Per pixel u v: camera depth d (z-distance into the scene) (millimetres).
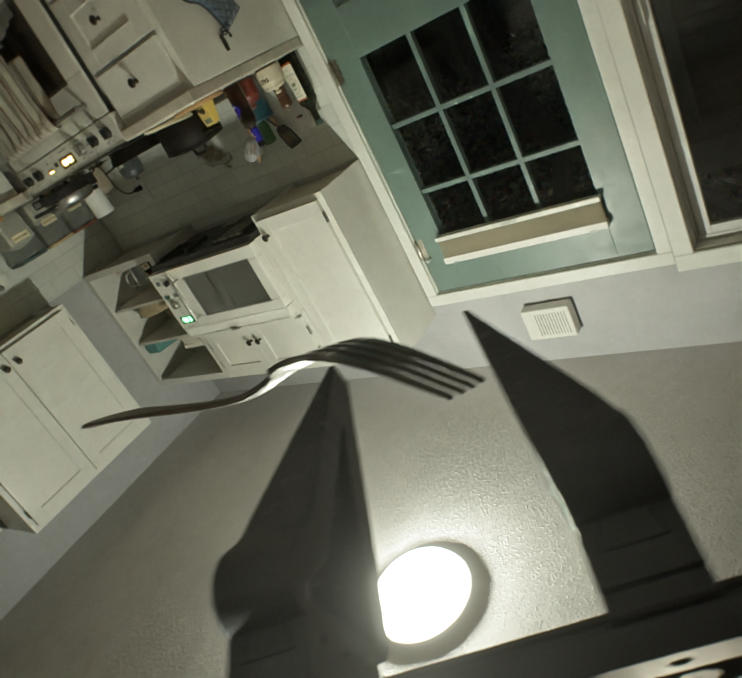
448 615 1795
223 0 2048
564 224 2274
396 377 166
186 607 2437
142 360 3729
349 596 167
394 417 2883
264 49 2215
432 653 1764
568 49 1962
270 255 2664
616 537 116
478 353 2862
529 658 112
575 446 122
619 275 2314
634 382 2319
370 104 2400
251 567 136
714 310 2219
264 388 213
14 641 2797
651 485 116
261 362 3125
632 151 2025
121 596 2703
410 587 1868
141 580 2733
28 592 3103
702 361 2244
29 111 2248
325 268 2547
